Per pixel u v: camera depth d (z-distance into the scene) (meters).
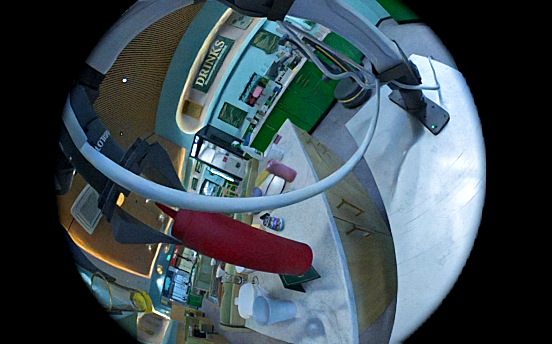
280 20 0.086
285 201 0.068
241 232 0.128
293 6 0.064
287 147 0.708
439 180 0.092
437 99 0.087
